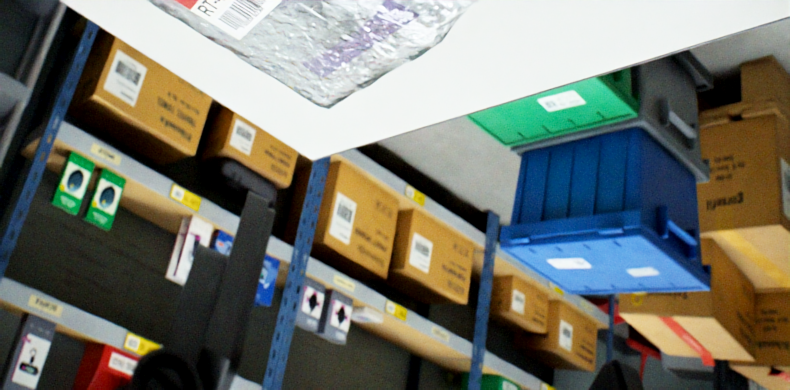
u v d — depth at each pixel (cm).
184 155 248.5
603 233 151.2
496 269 340.2
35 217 241.2
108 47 236.7
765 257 185.8
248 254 13.9
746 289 198.4
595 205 157.3
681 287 162.6
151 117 237.2
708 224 184.1
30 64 251.4
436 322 345.4
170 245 269.6
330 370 301.9
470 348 300.6
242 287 13.2
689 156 165.0
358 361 311.9
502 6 34.7
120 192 224.8
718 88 205.4
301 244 258.9
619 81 151.5
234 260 13.6
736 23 31.0
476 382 298.2
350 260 280.1
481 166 292.3
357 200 285.4
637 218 146.3
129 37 49.2
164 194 230.4
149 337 256.8
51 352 235.0
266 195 264.7
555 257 169.3
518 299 336.6
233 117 260.2
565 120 165.3
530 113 167.2
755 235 177.2
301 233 263.1
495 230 346.6
